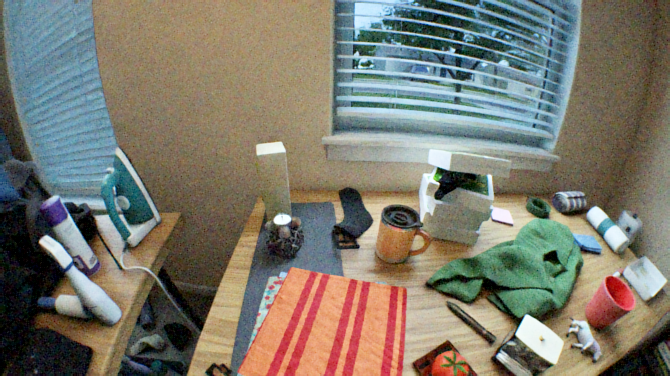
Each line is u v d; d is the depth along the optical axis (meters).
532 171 0.754
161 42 0.527
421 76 0.621
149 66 0.565
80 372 0.212
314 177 0.793
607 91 0.514
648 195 0.524
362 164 0.764
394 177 0.788
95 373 0.232
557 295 0.331
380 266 0.499
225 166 0.772
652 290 0.258
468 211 0.501
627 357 0.353
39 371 0.158
